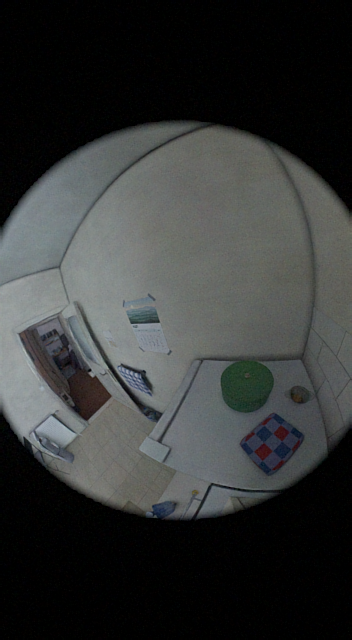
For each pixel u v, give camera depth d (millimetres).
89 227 676
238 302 495
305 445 110
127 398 1459
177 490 250
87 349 1349
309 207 160
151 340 853
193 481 300
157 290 652
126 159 271
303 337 400
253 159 163
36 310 986
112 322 1008
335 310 196
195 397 439
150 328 803
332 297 205
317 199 104
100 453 882
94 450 906
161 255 554
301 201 179
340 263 135
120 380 1686
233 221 358
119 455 909
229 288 488
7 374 453
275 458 125
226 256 436
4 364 447
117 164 286
